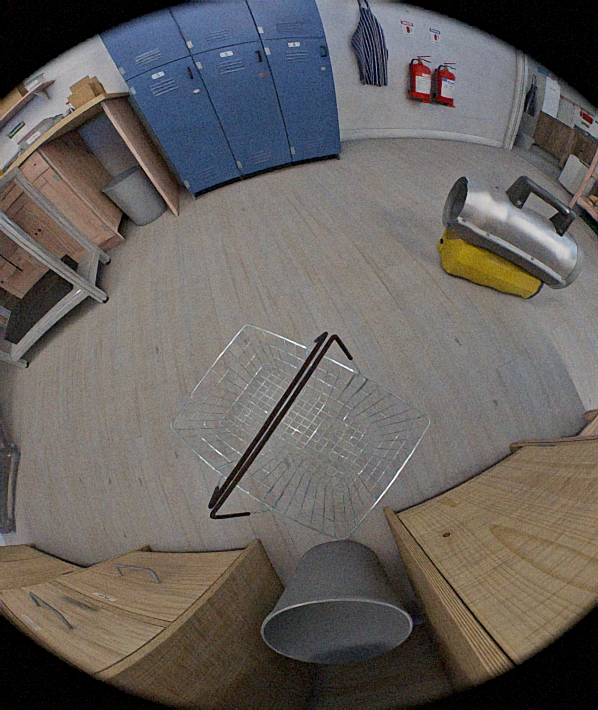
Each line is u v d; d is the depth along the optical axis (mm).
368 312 729
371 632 232
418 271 755
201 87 475
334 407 648
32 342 848
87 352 871
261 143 894
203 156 873
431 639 211
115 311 918
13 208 477
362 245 827
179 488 623
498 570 126
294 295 789
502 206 400
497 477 377
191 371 750
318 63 432
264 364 721
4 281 781
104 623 94
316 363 335
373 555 445
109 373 807
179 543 555
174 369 763
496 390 581
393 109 960
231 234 954
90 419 753
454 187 530
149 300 896
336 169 1065
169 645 95
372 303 737
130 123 574
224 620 215
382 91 797
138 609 168
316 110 739
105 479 659
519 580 87
